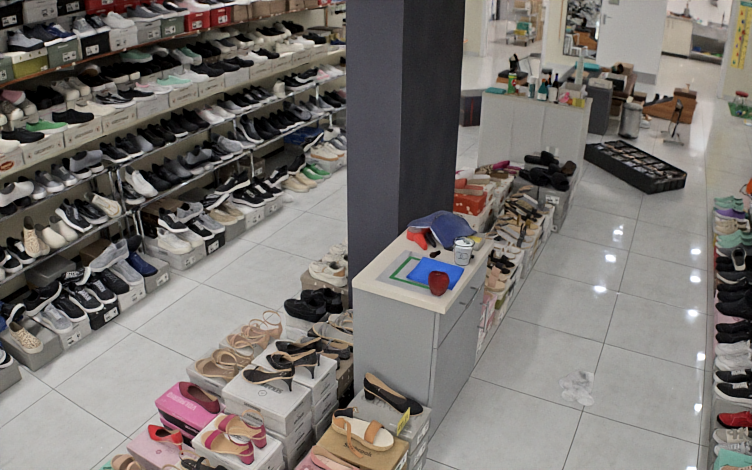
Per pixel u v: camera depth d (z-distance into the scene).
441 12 2.726
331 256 3.420
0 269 2.969
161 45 4.735
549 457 2.494
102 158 3.794
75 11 3.520
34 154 3.170
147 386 2.863
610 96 6.461
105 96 3.673
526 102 4.888
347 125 2.738
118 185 3.743
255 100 4.851
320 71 5.705
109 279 3.374
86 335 3.190
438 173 3.171
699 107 8.046
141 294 3.540
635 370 2.998
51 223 3.420
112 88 3.753
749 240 3.868
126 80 3.805
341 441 2.177
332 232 4.366
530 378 2.969
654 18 8.614
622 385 2.898
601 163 5.602
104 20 3.674
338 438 2.190
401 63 2.481
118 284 3.361
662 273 3.881
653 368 3.006
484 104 5.084
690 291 3.676
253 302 3.559
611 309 3.508
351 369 2.588
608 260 4.038
